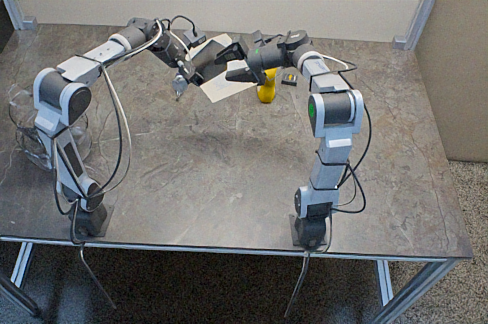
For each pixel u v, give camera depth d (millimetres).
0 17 1639
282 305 1801
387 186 1204
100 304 1760
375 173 1228
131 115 1306
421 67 1791
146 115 1310
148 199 1136
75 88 768
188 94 1372
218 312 1769
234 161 1226
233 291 1825
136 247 1109
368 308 1813
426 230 1128
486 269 1943
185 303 1784
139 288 1810
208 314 1762
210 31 1566
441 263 1159
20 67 1406
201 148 1247
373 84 1448
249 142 1270
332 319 1778
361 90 1427
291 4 1469
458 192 2191
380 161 1255
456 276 1917
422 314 1807
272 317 1770
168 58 1017
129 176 1176
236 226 1103
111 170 1184
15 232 1058
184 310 1766
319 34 1567
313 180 919
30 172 1165
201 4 1478
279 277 1872
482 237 2042
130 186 1157
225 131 1290
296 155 1251
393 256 1091
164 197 1143
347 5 1466
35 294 1763
